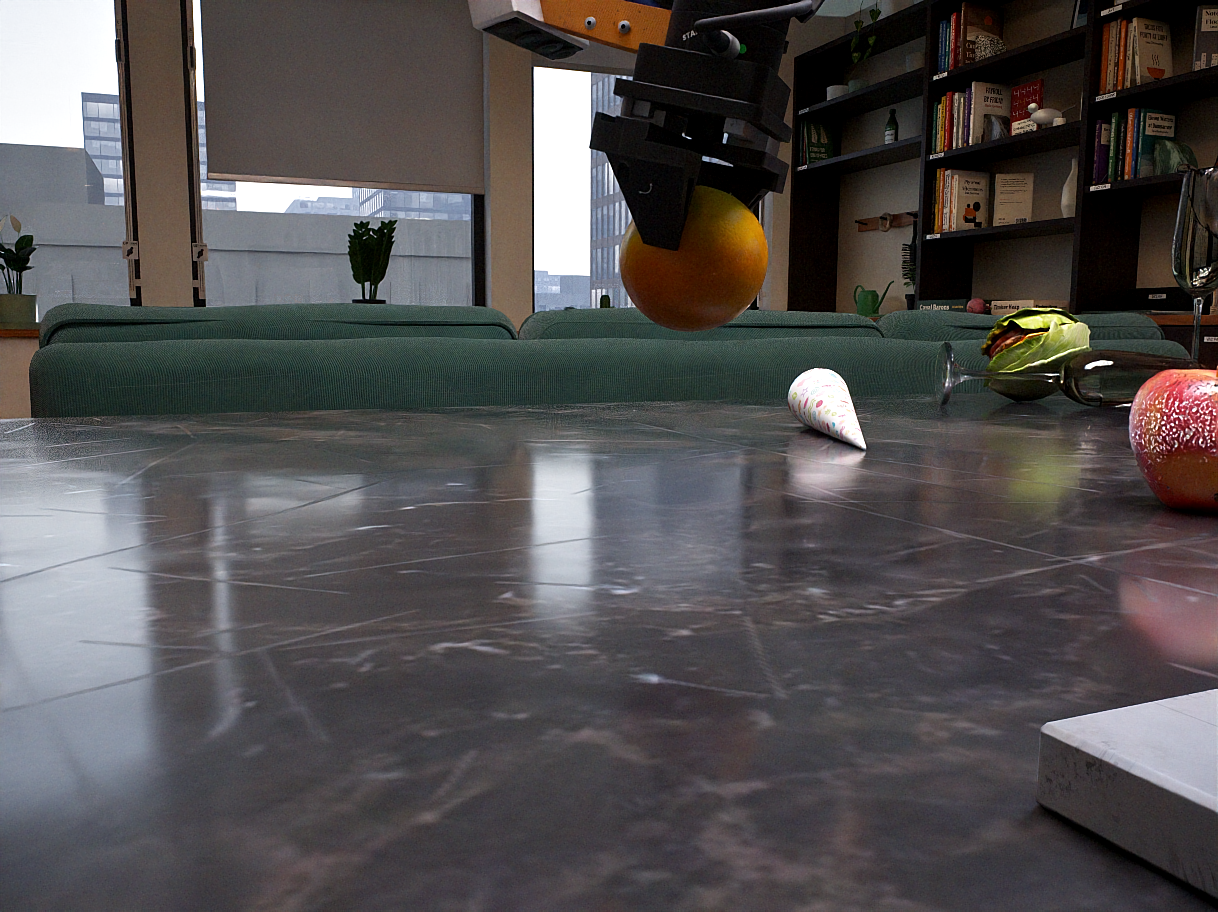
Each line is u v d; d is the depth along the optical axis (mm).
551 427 936
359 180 4646
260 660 285
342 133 4595
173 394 1184
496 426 942
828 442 828
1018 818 196
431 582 372
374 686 265
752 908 165
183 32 4368
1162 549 435
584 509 521
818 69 5323
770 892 170
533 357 1344
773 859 180
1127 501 555
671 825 192
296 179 4541
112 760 219
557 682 269
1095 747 187
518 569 393
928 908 165
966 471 667
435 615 330
